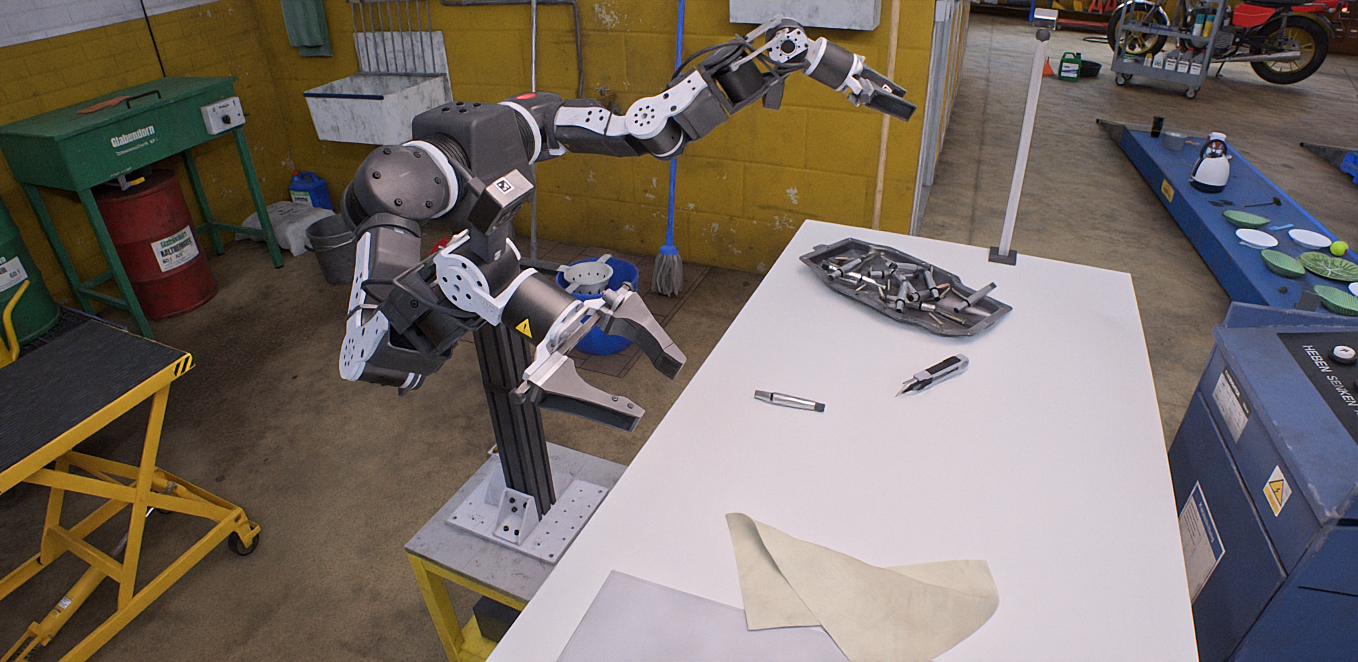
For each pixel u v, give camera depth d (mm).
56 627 1531
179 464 2175
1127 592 783
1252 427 888
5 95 2560
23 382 1486
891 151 2640
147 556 1843
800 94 2670
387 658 1590
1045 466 976
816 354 1239
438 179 878
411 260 819
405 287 652
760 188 2935
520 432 1205
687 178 3046
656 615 801
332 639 1632
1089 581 802
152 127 2631
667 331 2770
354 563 1836
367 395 2478
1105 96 5783
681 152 1020
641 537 906
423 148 883
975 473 974
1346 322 942
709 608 807
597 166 3192
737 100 979
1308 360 901
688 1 2653
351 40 3375
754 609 799
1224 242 2927
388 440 2268
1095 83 6194
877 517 916
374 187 812
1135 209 3669
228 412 2409
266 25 3545
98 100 2782
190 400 2474
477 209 578
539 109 1050
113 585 1753
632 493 974
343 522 1964
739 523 909
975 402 1108
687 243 3210
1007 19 9434
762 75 978
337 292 3142
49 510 1657
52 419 1365
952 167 4239
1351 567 708
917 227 3501
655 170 3087
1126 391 1110
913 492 951
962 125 4989
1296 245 2889
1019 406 1093
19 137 2419
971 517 905
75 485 1401
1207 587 933
